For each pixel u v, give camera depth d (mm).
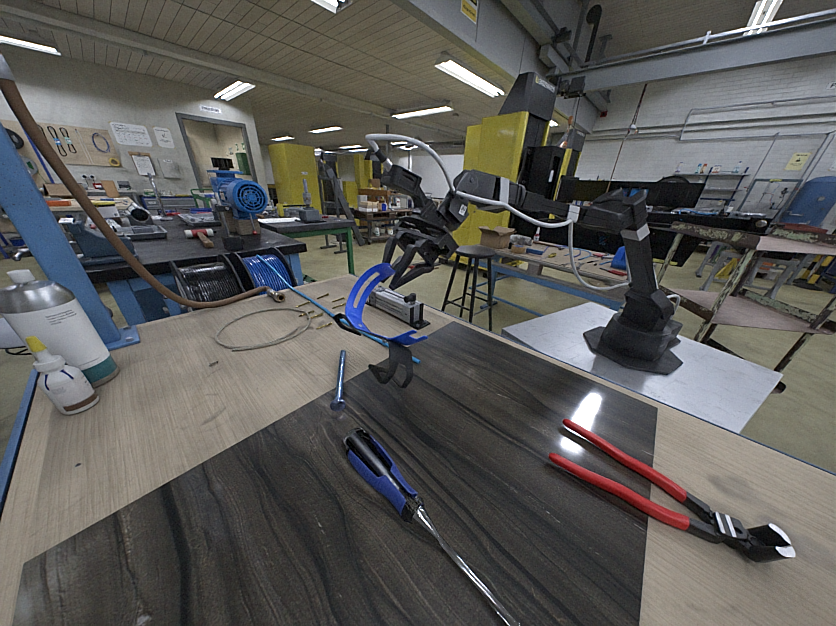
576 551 253
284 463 319
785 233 1371
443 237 366
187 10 2528
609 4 4304
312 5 2370
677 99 5923
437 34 2738
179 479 297
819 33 2641
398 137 331
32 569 226
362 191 7000
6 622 200
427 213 406
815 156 4976
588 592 227
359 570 234
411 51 3117
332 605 214
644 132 6380
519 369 503
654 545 261
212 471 307
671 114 6050
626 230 540
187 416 376
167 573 227
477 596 222
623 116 6587
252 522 263
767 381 605
